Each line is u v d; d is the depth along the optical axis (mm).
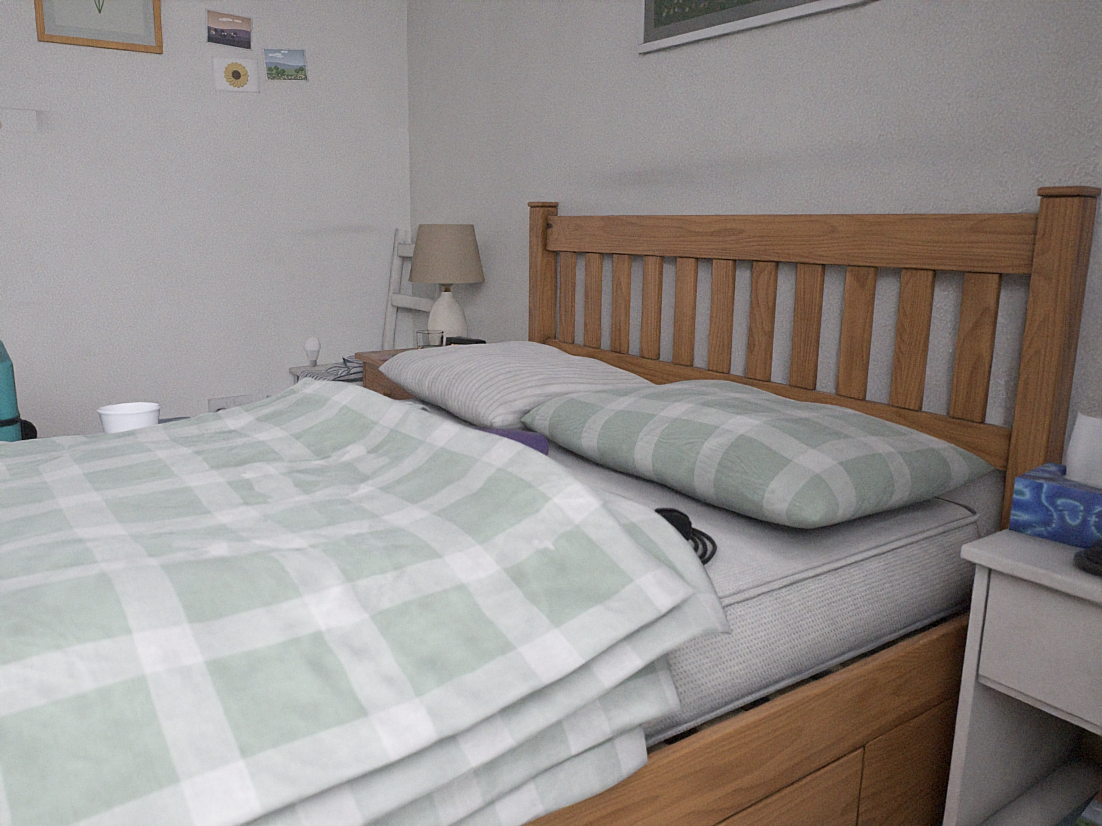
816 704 1100
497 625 757
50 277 2581
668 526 921
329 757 623
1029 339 1330
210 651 670
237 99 2795
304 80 2904
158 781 571
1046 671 1048
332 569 781
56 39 2466
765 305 1787
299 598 741
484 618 765
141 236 2704
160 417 2832
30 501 985
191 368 2861
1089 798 1239
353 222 3091
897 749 1240
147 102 2647
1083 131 1306
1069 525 1097
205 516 953
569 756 817
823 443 1230
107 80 2575
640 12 2051
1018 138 1387
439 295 2880
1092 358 1331
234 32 2752
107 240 2652
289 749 616
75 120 2546
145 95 2640
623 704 849
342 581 768
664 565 836
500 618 767
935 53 1485
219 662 663
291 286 3004
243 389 2972
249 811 577
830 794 1158
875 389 1657
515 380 1746
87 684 613
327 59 2936
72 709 597
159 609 690
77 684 611
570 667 727
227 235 2852
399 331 3270
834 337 1722
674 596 806
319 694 663
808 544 1209
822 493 1135
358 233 3109
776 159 1793
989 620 1102
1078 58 1300
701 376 1958
